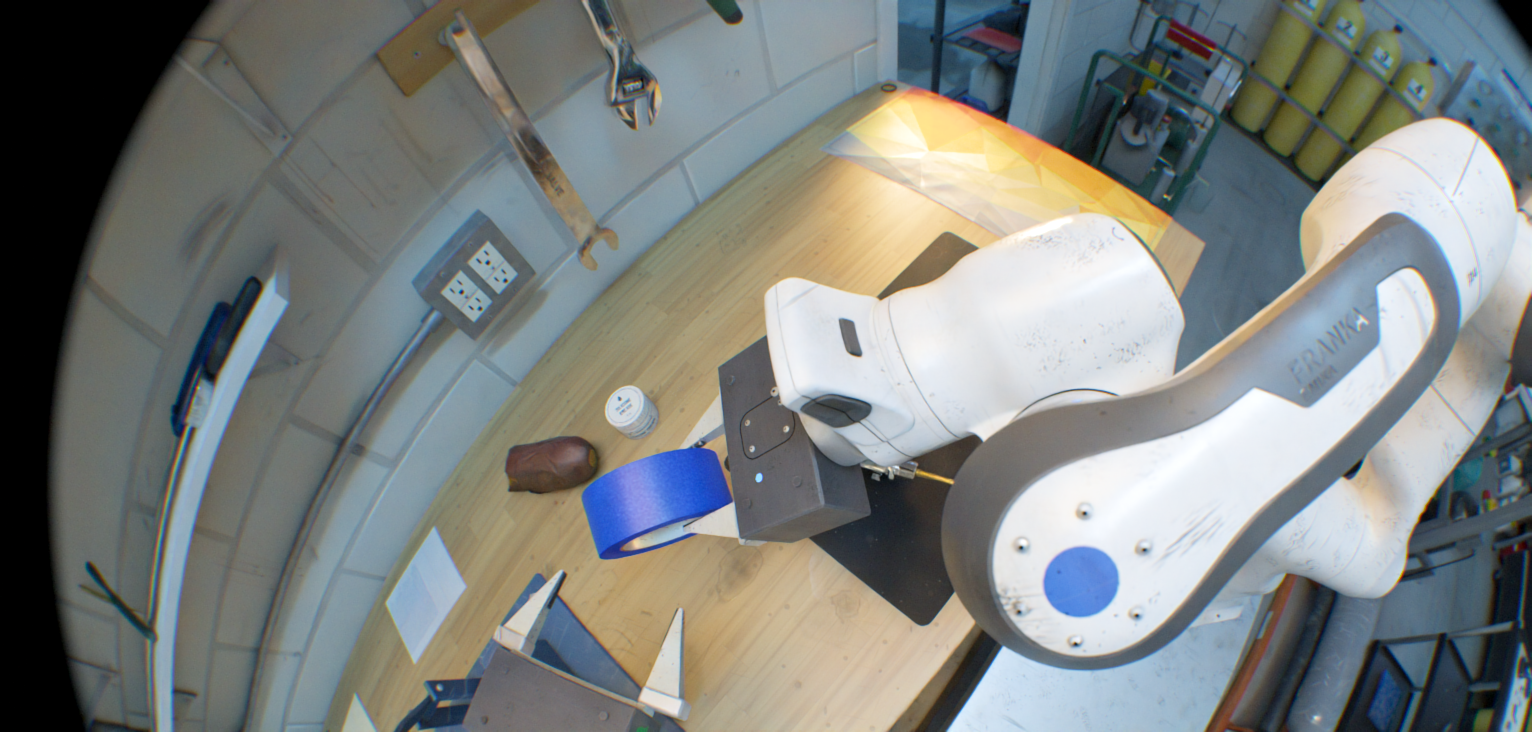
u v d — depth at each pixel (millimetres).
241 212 142
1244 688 1218
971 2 2489
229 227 136
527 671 272
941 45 1534
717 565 550
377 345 393
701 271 664
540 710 258
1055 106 1561
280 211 188
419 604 550
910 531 547
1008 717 639
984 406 239
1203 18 1650
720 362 620
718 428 353
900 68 2161
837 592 537
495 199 424
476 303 460
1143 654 148
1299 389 111
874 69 759
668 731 490
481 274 442
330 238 264
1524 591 795
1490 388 148
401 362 423
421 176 321
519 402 626
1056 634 145
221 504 240
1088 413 143
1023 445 150
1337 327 103
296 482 353
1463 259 82
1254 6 1293
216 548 240
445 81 265
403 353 422
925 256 646
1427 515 893
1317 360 108
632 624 536
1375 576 304
